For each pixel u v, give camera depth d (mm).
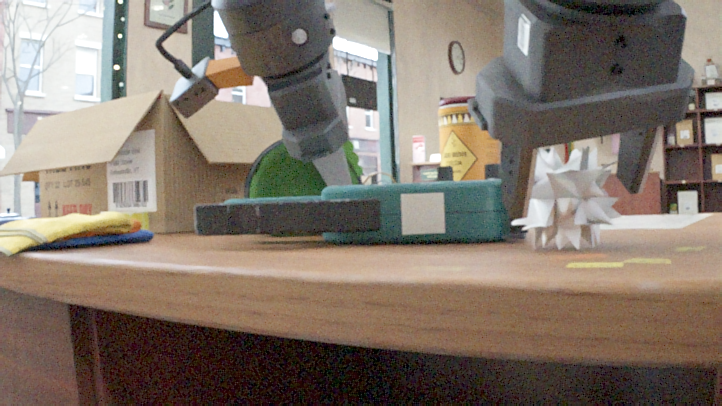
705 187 6129
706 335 217
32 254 464
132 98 761
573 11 273
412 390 853
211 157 709
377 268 322
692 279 224
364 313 297
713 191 6083
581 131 308
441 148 741
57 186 869
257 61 517
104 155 691
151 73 3167
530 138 305
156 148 743
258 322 331
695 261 275
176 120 757
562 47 279
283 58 512
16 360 546
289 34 502
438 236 458
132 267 388
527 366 767
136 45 3080
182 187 763
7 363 559
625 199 4462
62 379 497
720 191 6042
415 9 5662
